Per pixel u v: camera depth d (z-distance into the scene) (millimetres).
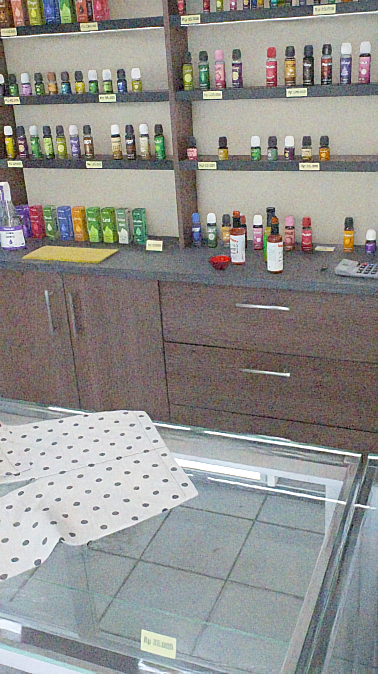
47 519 974
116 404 2595
